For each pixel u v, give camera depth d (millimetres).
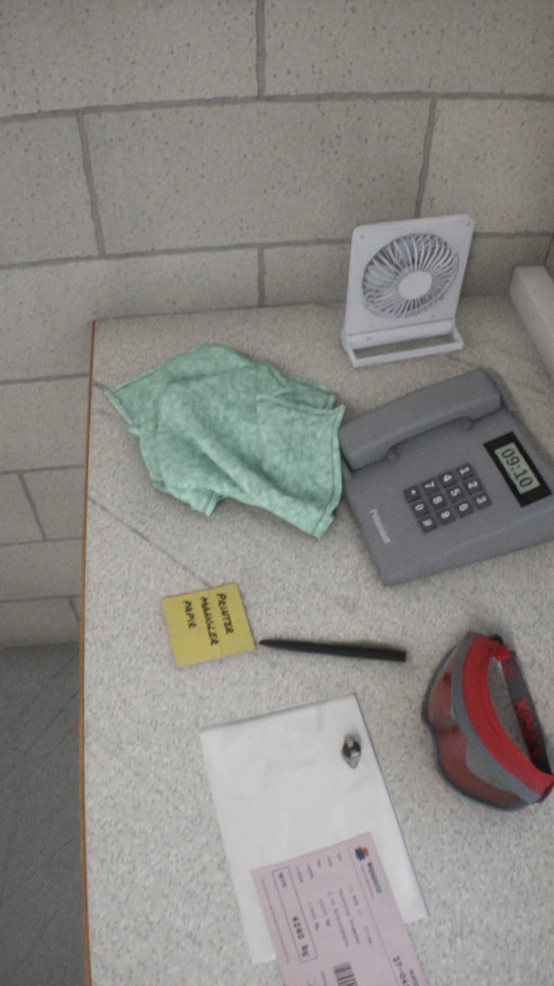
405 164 925
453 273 962
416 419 825
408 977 559
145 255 979
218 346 959
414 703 713
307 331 1034
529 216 1006
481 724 627
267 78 818
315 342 1021
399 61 820
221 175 906
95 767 666
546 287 1035
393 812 648
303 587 789
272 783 662
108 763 669
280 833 634
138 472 878
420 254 937
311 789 659
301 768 671
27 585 1524
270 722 698
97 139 846
